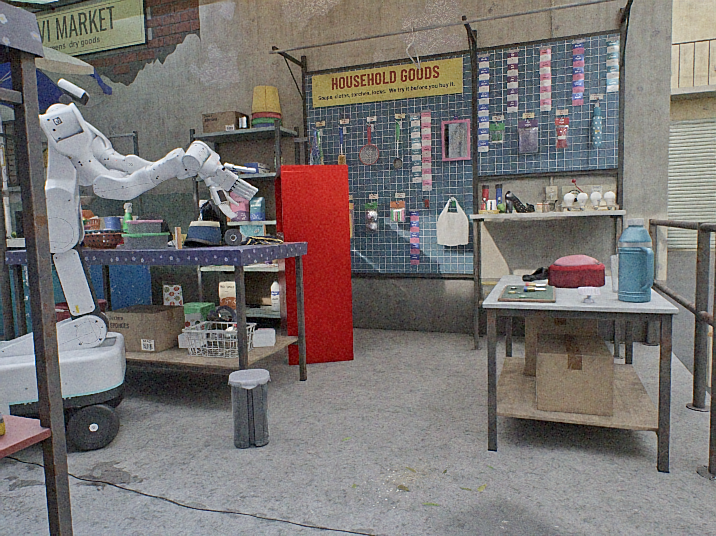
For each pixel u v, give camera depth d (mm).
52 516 960
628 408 1959
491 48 3608
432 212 3845
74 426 2018
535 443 2004
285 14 4155
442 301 3927
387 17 3874
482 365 3059
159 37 4587
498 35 3618
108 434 2064
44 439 948
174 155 1995
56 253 2121
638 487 1664
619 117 3372
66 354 2056
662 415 1739
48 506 961
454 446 1998
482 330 3843
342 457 1933
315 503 1626
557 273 2223
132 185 1998
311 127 4117
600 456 1882
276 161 3902
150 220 2470
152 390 2775
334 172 3122
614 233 3480
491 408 1935
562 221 3585
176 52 4542
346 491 1692
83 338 2142
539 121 3534
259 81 4289
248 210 4194
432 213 3846
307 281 3143
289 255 2636
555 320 2317
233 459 1943
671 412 2270
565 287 2199
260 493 1695
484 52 3616
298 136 4186
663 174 3350
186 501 1659
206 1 4392
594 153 3436
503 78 3589
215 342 2760
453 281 3885
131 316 2617
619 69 3350
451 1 3706
